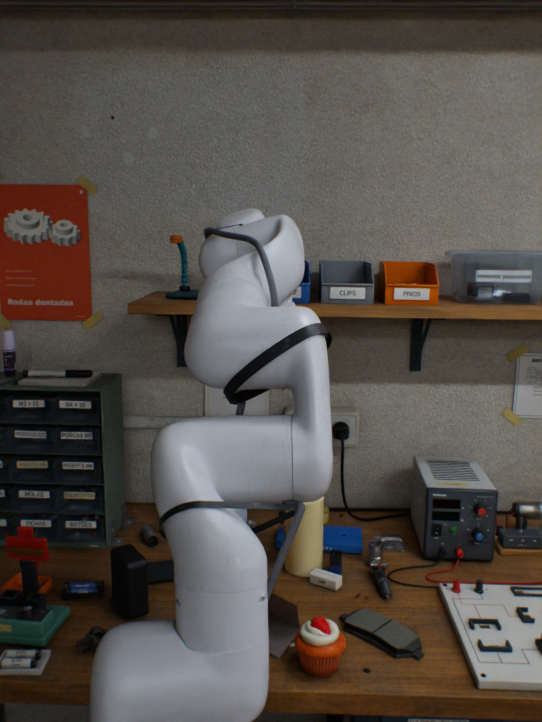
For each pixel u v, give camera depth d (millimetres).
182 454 614
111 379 1408
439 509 1318
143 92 1439
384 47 1405
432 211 1466
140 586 1120
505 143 1433
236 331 661
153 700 560
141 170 1470
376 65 1413
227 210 1480
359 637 1085
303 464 624
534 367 1520
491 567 1319
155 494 611
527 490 1580
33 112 1455
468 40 1397
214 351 661
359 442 1571
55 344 1551
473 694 956
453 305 1293
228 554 578
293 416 657
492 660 1006
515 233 1468
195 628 580
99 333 1543
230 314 675
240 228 901
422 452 1571
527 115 1421
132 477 1607
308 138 1445
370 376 1540
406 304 1292
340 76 1419
